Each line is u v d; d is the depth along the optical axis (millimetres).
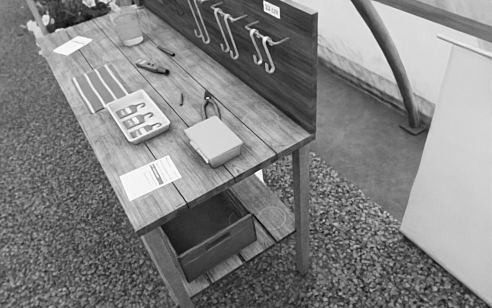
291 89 1072
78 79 1476
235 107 1232
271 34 1030
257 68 1192
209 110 1236
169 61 1505
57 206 2127
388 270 1636
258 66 1180
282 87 1111
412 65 1788
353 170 2080
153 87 1380
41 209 2124
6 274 1837
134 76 1449
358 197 1940
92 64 1558
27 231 2019
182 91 1336
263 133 1122
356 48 2110
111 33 1761
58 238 1961
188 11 1471
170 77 1415
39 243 1951
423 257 1662
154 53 1569
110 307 1654
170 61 1504
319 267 1682
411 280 1593
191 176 1025
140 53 1582
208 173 1027
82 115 1296
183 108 1260
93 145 1170
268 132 1123
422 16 1244
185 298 1235
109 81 1438
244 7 1088
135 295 1682
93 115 1289
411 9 1267
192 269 1308
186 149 1108
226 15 1099
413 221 1803
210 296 1640
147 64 1462
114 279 1752
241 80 1339
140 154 1115
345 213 1877
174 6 1579
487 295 1514
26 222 2066
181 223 1531
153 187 1010
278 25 981
